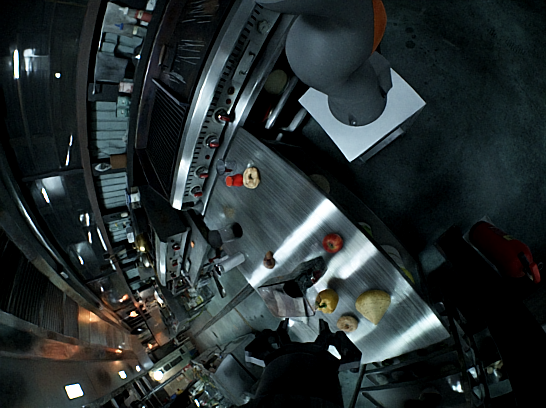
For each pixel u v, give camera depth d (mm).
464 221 648
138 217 1128
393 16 547
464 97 491
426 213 806
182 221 1436
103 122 911
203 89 498
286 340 166
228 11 369
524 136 290
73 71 1169
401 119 445
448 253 625
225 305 2704
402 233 927
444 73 519
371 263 479
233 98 635
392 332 452
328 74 263
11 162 401
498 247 324
